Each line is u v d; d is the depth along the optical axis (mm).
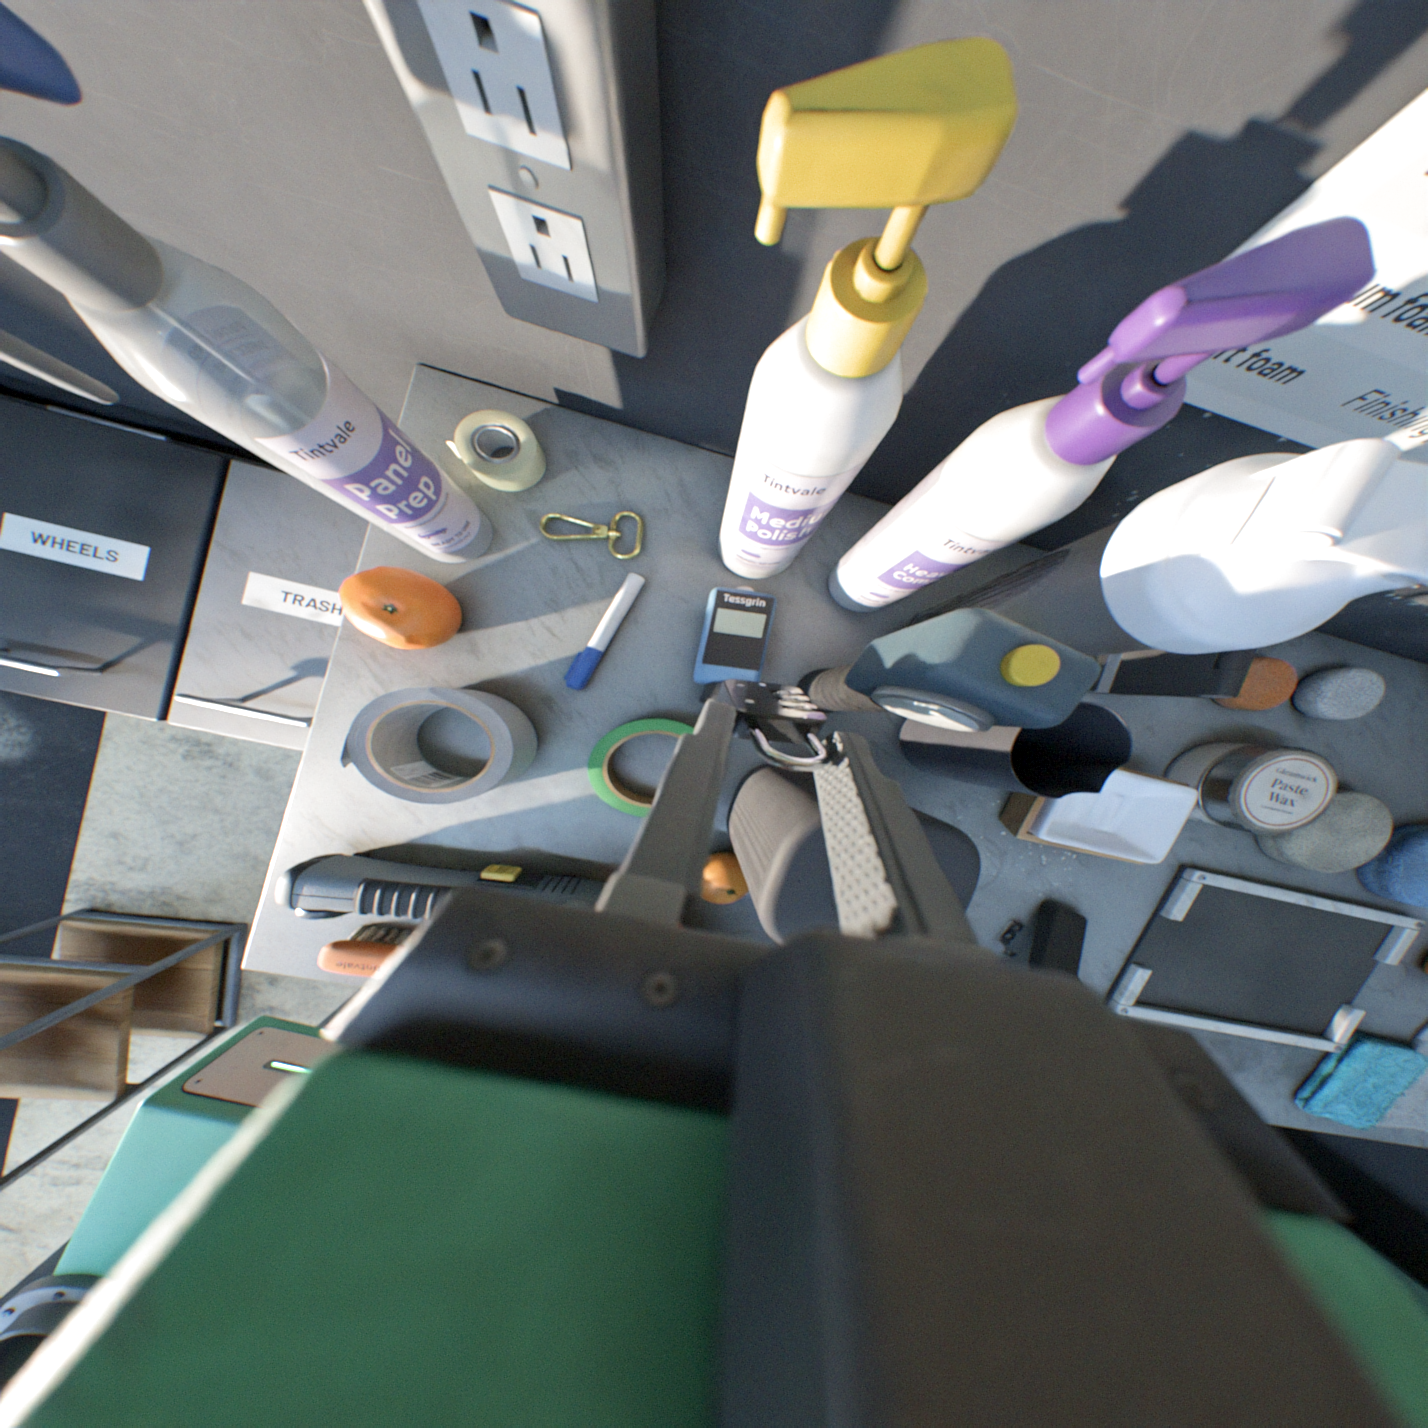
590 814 320
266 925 316
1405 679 350
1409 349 143
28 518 424
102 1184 268
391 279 212
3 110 174
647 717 312
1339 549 113
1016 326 166
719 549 290
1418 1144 433
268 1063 305
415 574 254
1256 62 98
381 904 271
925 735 284
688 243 164
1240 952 376
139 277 111
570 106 109
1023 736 298
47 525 426
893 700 163
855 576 262
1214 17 94
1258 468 128
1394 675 349
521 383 266
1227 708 343
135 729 1115
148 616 445
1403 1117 419
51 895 1162
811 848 175
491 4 94
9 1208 1300
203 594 445
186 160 177
